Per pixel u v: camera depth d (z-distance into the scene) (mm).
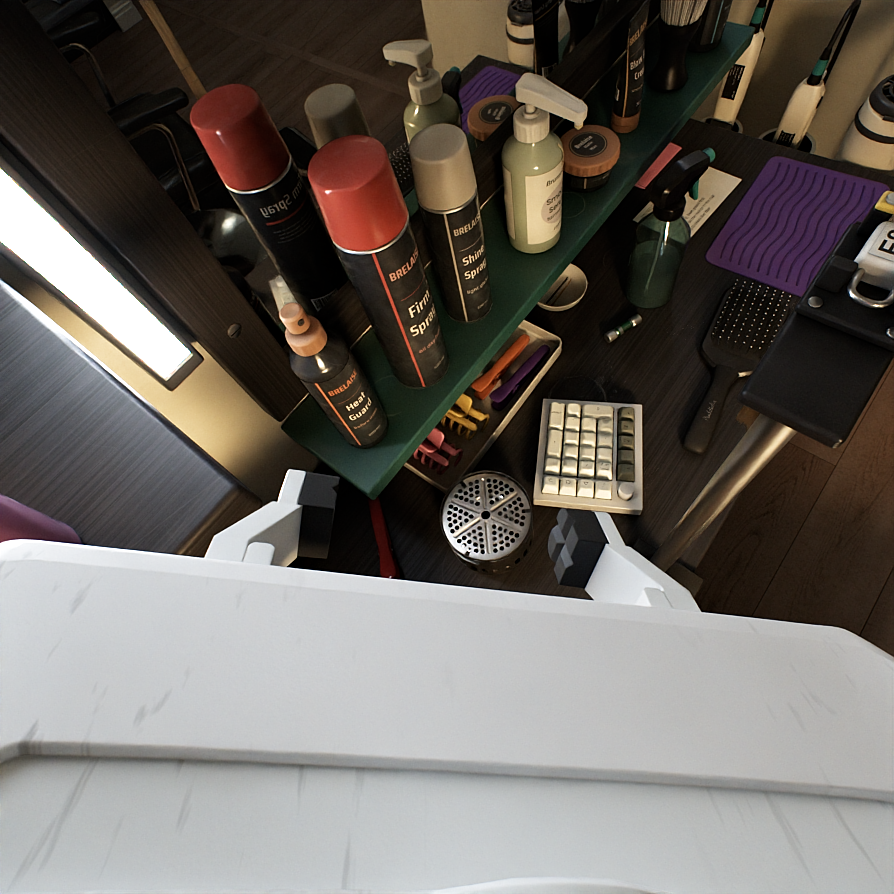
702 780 91
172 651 90
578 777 88
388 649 99
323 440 537
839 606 1285
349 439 509
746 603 1318
